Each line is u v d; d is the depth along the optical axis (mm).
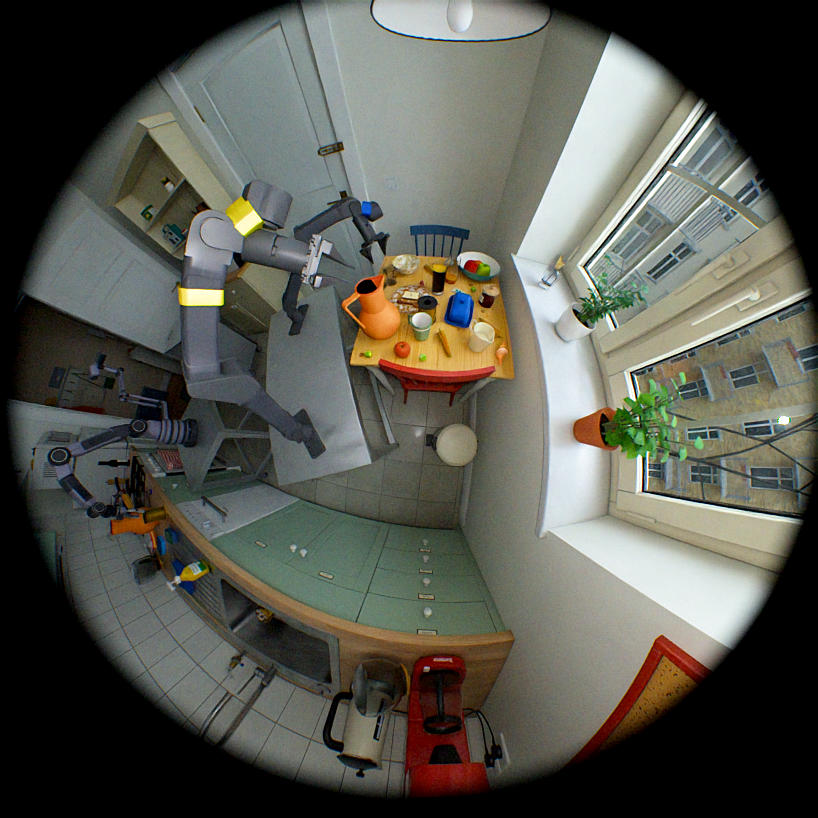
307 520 805
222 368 201
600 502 292
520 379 589
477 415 1094
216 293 126
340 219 399
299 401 585
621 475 264
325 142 333
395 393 1348
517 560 355
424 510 1090
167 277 621
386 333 558
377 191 636
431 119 265
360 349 636
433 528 1036
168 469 511
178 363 1518
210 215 67
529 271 537
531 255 541
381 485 1155
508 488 551
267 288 1051
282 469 512
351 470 1193
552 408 383
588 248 353
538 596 215
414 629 264
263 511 705
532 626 173
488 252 915
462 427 892
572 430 362
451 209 723
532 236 457
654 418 176
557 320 463
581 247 383
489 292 582
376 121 272
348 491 1146
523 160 311
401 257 725
